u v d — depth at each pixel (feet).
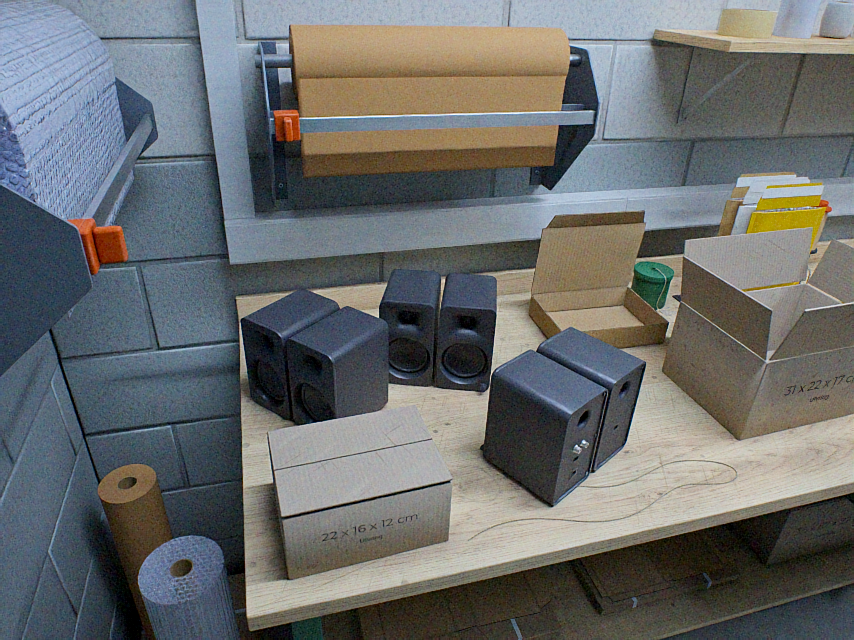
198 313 4.337
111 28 3.370
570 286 4.562
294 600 2.466
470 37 3.487
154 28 3.426
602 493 3.034
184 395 4.630
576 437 2.826
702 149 4.799
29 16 2.437
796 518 5.192
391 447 2.724
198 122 3.729
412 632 4.678
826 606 5.788
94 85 2.701
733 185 4.982
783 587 5.260
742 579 5.325
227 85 3.565
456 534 2.786
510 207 4.389
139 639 5.317
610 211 4.634
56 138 2.109
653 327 4.198
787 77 4.687
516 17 3.930
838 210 5.263
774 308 4.031
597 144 4.546
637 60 4.291
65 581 3.867
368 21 3.706
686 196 4.755
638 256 5.152
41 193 1.918
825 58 4.695
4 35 2.047
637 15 4.136
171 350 4.428
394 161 3.684
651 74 4.372
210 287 4.267
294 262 4.346
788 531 5.265
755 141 4.897
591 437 2.958
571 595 5.150
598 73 4.267
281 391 3.487
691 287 3.570
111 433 4.637
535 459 2.899
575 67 3.894
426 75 3.475
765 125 4.849
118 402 4.509
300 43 3.241
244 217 3.974
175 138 3.737
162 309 4.250
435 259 4.642
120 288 4.103
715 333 3.484
